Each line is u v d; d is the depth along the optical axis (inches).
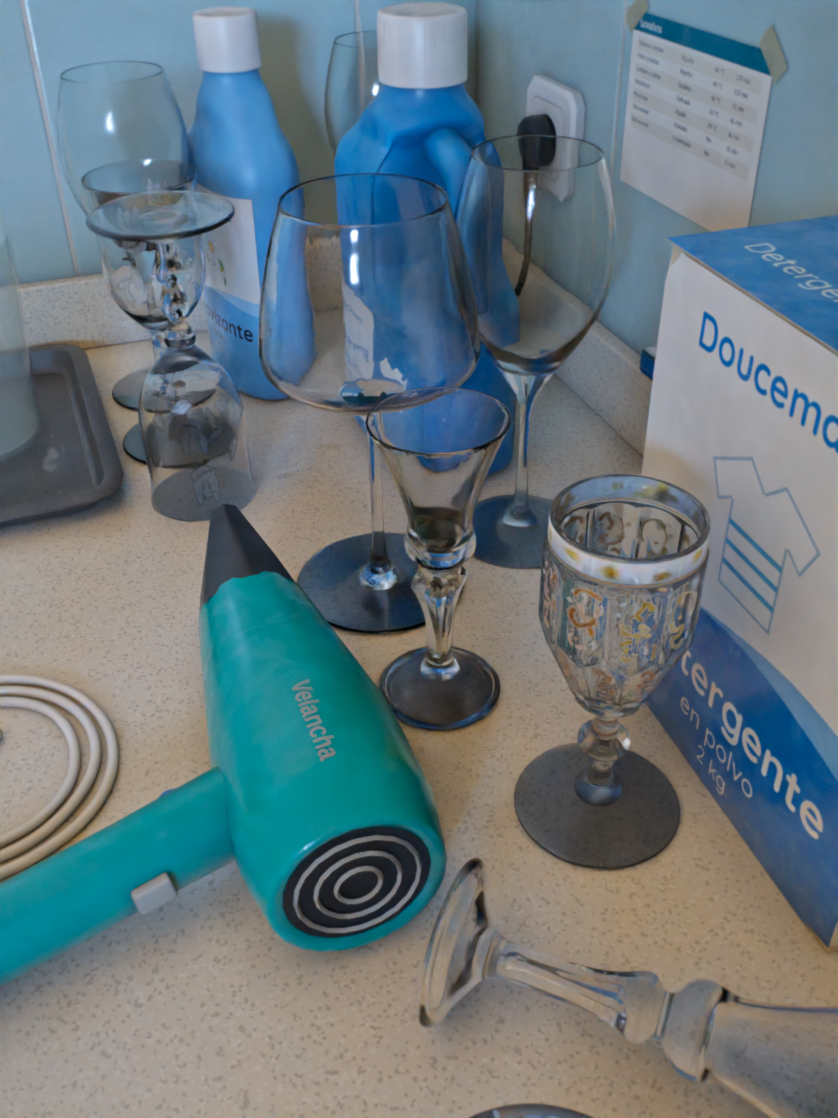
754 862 18.82
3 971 16.16
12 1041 16.33
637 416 29.83
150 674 23.04
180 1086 15.73
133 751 21.20
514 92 34.10
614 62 28.18
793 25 21.61
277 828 15.93
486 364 27.17
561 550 15.95
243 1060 16.03
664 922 17.86
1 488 29.11
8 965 16.17
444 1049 16.13
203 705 22.24
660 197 27.40
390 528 27.42
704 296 17.00
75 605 25.02
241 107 29.00
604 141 29.50
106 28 32.00
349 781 16.12
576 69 30.12
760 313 15.68
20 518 27.53
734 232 17.86
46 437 31.36
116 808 20.03
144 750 21.22
